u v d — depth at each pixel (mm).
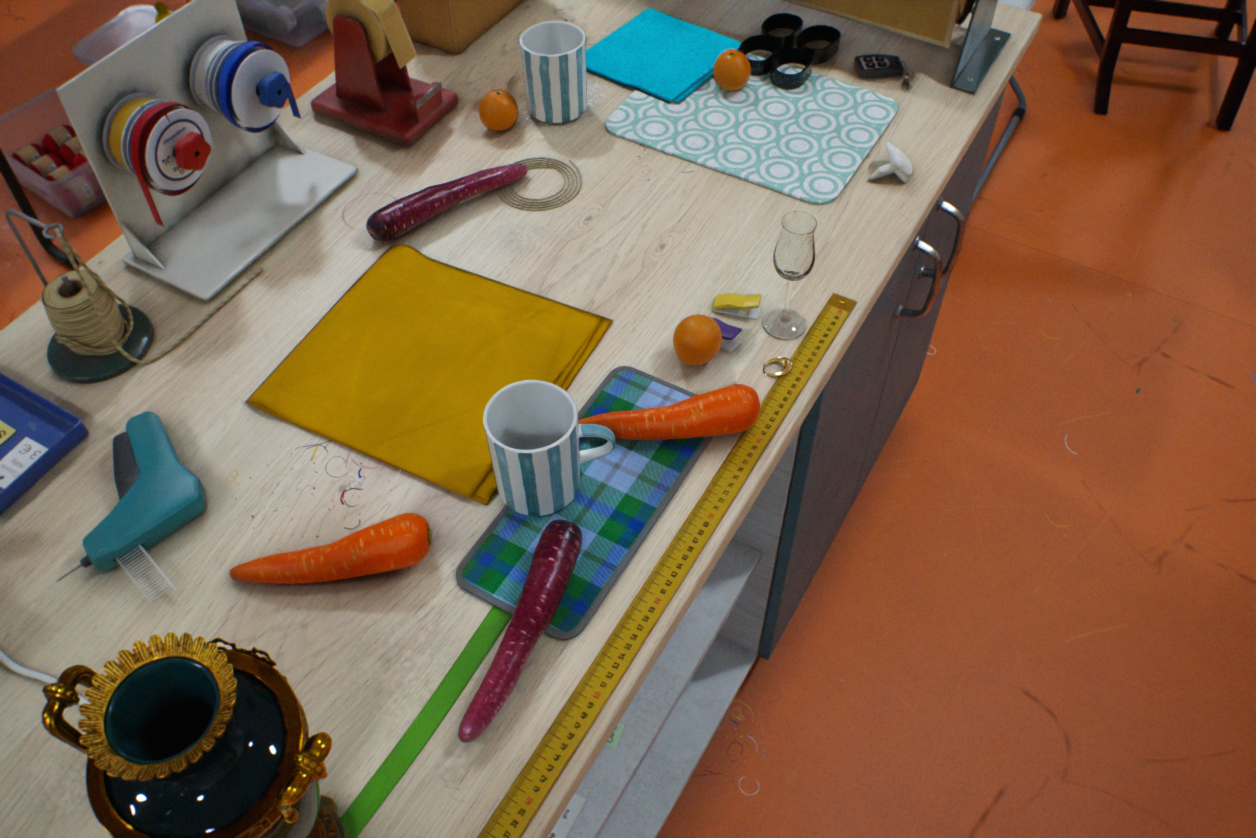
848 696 1806
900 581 1948
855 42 1457
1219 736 1748
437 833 785
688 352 1044
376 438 1016
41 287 2467
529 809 794
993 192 2652
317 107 1342
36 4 3307
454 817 792
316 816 666
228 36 1155
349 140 1324
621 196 1248
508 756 822
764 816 1678
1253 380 2250
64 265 2514
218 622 897
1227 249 2516
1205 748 1735
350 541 903
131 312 1122
